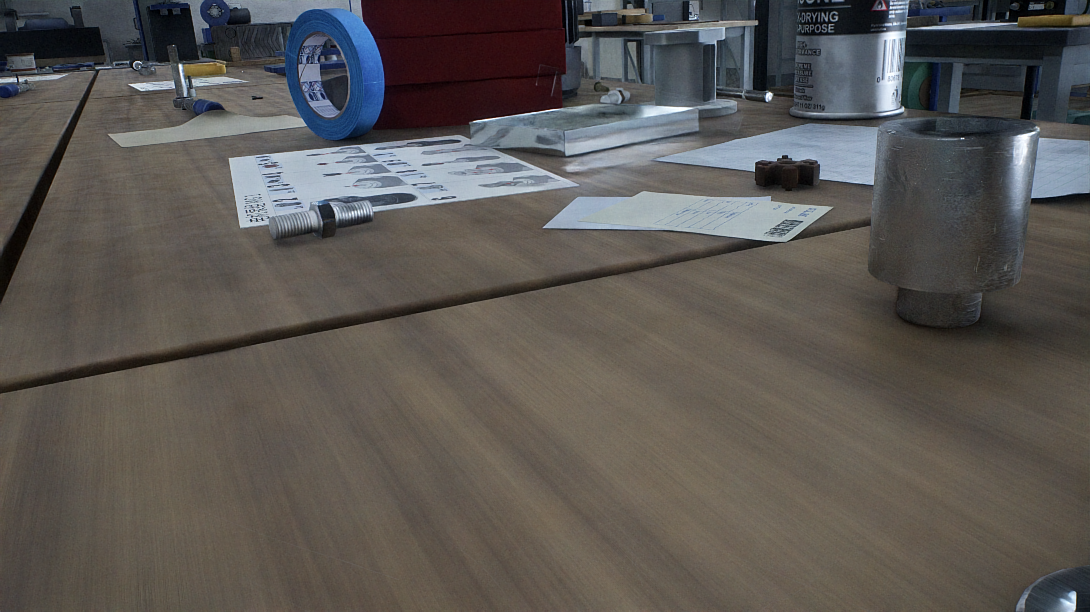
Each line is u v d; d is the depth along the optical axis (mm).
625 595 169
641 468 214
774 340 290
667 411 244
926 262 277
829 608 162
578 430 236
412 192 567
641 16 5196
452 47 872
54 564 189
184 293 379
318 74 862
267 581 179
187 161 761
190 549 192
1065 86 2149
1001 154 262
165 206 570
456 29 870
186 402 267
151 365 299
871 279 346
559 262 393
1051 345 273
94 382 287
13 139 1006
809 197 492
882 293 329
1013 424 226
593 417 243
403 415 250
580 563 179
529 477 213
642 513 195
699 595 167
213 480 220
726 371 268
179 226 509
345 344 308
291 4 7240
